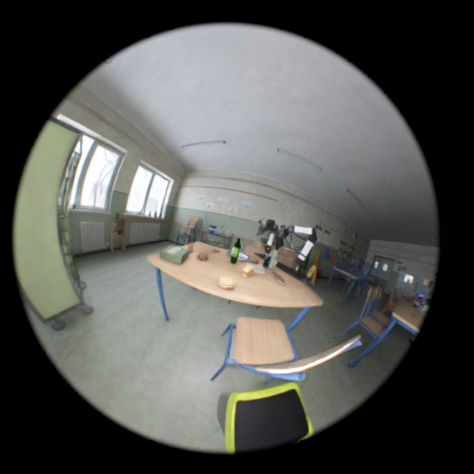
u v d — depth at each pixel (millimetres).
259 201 2540
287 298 339
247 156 1728
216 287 380
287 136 757
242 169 2395
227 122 805
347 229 1811
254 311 960
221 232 2580
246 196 2591
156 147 1245
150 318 474
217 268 581
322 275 2272
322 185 1426
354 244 1704
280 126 620
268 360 157
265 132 862
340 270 1048
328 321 477
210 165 2448
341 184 896
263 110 438
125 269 869
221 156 1919
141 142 799
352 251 1756
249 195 2572
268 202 2494
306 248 609
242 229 2708
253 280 508
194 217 2770
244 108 476
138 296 625
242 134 1054
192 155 1918
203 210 2853
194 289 1200
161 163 1711
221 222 2792
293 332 533
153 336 325
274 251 756
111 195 805
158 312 589
